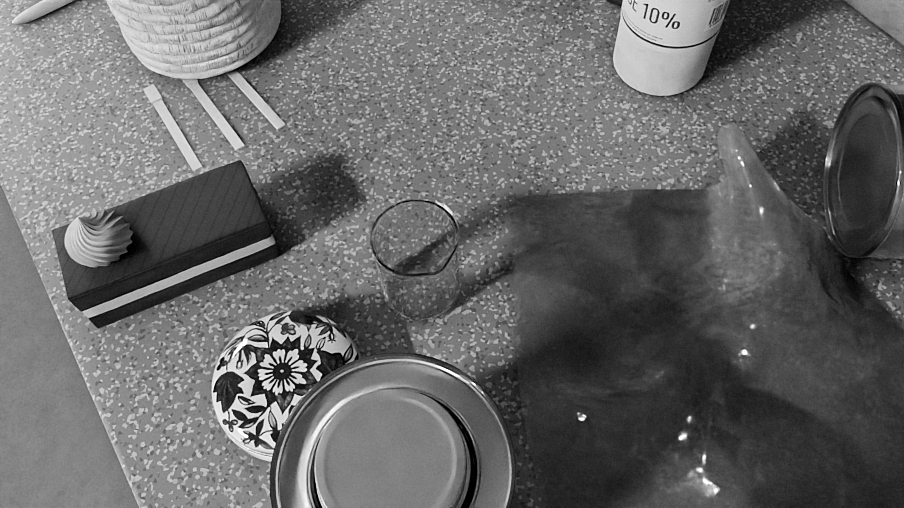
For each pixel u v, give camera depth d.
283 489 0.327
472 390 0.346
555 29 0.590
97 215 0.445
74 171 0.539
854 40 0.573
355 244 0.501
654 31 0.502
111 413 0.449
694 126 0.538
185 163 0.539
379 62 0.580
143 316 0.480
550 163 0.527
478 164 0.529
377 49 0.586
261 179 0.529
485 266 0.489
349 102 0.561
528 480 0.421
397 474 0.311
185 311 0.481
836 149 0.491
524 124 0.545
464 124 0.547
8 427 1.391
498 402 0.444
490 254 0.493
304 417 0.342
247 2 0.540
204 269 0.475
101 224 0.441
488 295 0.479
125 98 0.571
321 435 0.334
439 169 0.528
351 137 0.545
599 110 0.549
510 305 0.475
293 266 0.494
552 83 0.563
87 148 0.549
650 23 0.499
